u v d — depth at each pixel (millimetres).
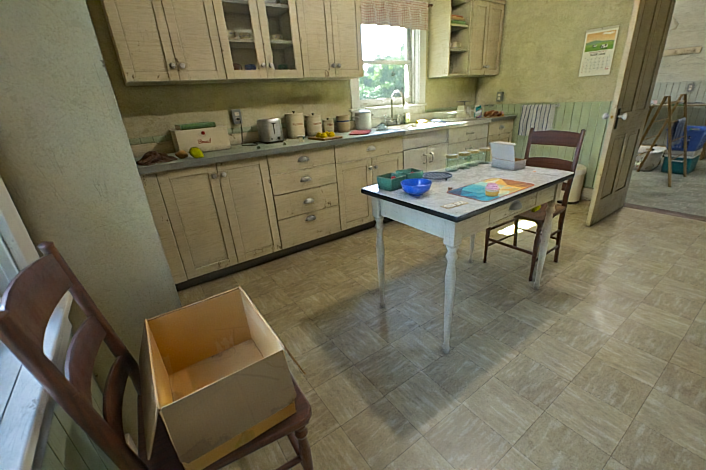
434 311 1903
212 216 2224
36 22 738
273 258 2673
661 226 2808
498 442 1163
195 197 2126
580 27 3212
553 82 3549
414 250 2678
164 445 767
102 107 852
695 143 4128
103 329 811
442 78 3912
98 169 884
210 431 660
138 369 892
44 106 786
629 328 1660
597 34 3110
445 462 1111
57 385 513
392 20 3192
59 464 642
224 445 725
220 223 2261
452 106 4151
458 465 1099
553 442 1148
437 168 3421
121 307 1013
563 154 3666
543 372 1439
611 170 2830
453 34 3709
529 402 1305
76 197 873
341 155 2683
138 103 2276
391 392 1395
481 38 3669
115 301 999
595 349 1543
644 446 1110
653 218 2986
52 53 768
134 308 1036
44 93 780
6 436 479
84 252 918
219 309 1003
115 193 922
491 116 3880
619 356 1493
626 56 2362
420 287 2153
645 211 3161
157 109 2351
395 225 3232
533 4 3497
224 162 2162
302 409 837
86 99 828
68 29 772
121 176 919
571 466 1069
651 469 1040
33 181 813
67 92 804
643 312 1768
